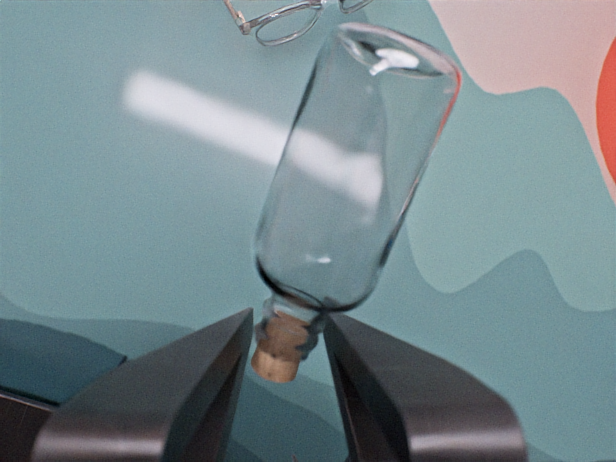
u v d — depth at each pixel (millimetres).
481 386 78
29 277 315
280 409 336
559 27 363
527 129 360
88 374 319
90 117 320
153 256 325
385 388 78
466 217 354
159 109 325
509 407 71
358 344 102
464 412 70
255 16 334
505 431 68
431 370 86
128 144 323
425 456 66
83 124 319
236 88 332
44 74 316
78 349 319
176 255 327
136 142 323
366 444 103
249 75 333
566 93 364
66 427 65
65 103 318
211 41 330
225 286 331
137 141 323
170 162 326
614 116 369
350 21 342
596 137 367
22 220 314
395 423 72
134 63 323
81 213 319
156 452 63
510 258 358
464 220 354
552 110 363
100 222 320
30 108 315
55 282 317
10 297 313
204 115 329
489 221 356
